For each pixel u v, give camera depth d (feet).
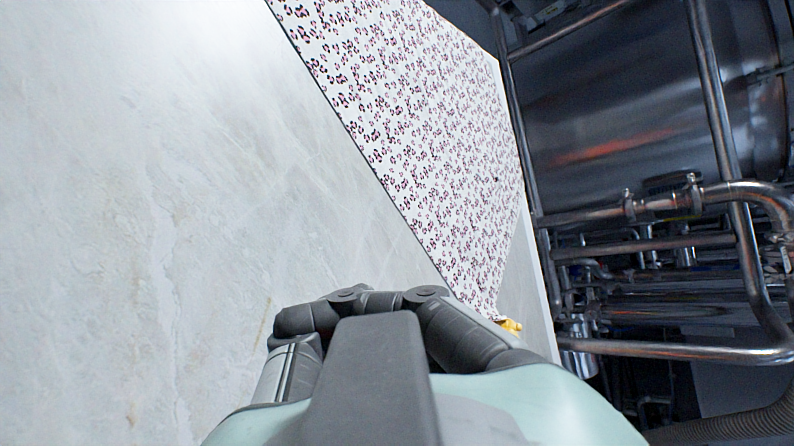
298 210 0.858
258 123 0.812
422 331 0.342
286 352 0.355
